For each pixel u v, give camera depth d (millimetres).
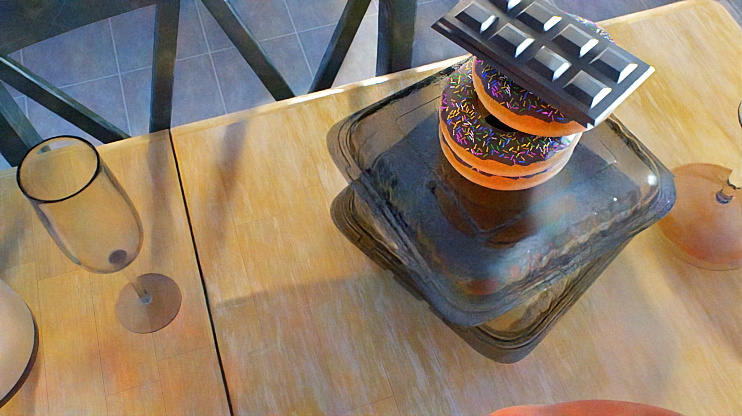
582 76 451
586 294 645
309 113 752
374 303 641
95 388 601
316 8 1898
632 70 456
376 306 639
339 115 751
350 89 769
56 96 722
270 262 662
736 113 753
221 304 640
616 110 755
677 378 606
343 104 758
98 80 1769
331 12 1891
